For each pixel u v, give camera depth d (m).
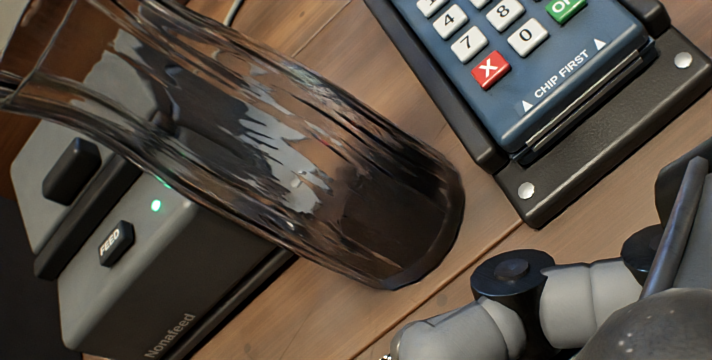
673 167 0.067
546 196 0.278
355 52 0.405
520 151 0.277
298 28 0.451
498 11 0.286
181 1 0.569
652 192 0.266
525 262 0.087
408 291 0.320
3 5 1.286
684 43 0.264
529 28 0.273
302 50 0.438
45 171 0.368
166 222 0.311
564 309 0.081
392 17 0.349
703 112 0.264
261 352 0.364
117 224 0.323
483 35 0.287
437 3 0.310
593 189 0.282
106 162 0.344
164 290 0.339
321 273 0.357
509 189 0.290
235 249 0.340
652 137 0.274
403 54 0.334
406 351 0.081
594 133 0.275
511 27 0.284
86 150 0.335
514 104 0.269
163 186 0.323
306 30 0.444
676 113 0.267
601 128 0.274
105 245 0.324
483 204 0.312
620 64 0.259
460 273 0.309
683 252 0.054
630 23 0.250
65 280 0.359
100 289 0.329
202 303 0.362
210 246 0.330
